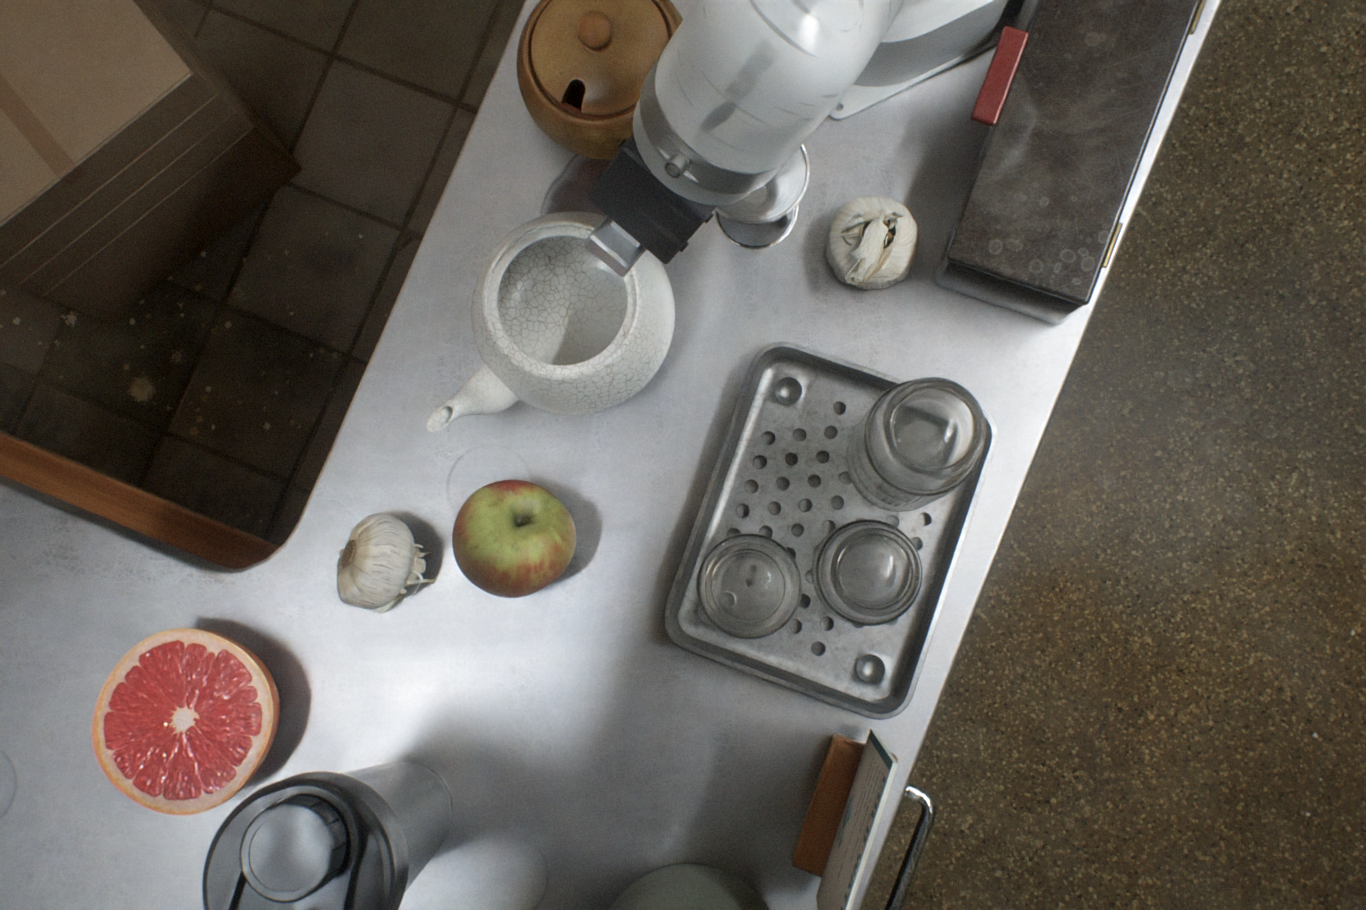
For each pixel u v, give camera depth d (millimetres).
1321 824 1697
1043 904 1710
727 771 816
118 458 1863
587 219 786
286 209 1885
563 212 804
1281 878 1694
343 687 838
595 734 824
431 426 772
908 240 808
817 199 851
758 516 824
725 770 816
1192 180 1797
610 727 824
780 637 815
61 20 1557
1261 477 1748
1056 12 781
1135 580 1745
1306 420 1752
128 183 1632
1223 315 1774
